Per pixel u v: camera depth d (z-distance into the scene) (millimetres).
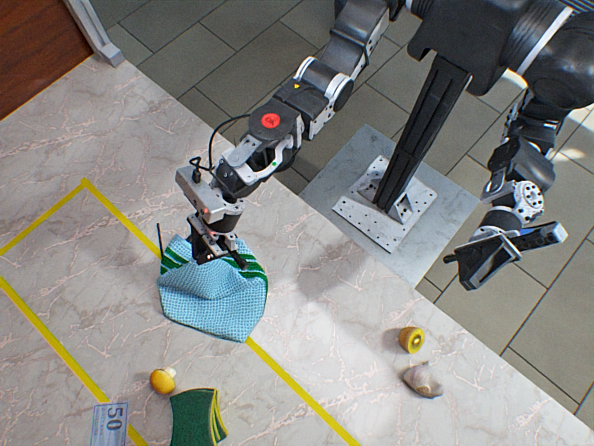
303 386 766
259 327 805
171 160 943
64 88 1017
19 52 915
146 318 811
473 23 578
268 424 742
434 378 724
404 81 2031
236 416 747
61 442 732
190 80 2031
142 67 2058
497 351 1560
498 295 1639
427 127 857
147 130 973
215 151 953
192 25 2165
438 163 1861
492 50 589
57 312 815
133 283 837
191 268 723
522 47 573
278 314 815
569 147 1892
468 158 1870
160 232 875
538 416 749
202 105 1975
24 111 992
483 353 789
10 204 901
